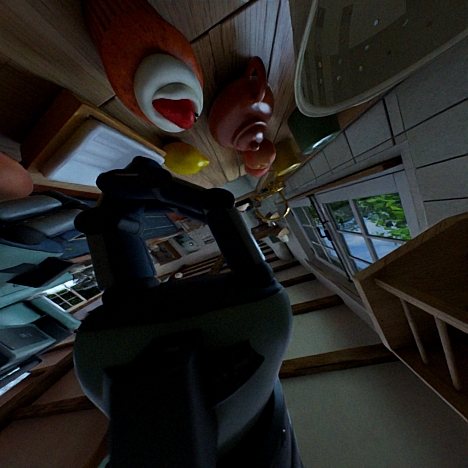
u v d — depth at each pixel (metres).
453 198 0.251
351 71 0.130
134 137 0.144
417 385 0.746
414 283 0.267
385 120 0.268
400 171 0.375
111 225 0.060
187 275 4.669
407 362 0.307
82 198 1.412
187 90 0.097
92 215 0.060
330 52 0.120
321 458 0.650
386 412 0.702
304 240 1.585
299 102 0.109
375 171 0.320
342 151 0.390
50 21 0.079
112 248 0.057
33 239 0.093
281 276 2.354
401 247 0.258
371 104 0.266
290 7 0.076
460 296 0.272
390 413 0.695
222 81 0.151
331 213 0.837
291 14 0.077
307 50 0.109
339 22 0.110
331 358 0.935
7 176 0.110
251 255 0.052
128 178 0.058
